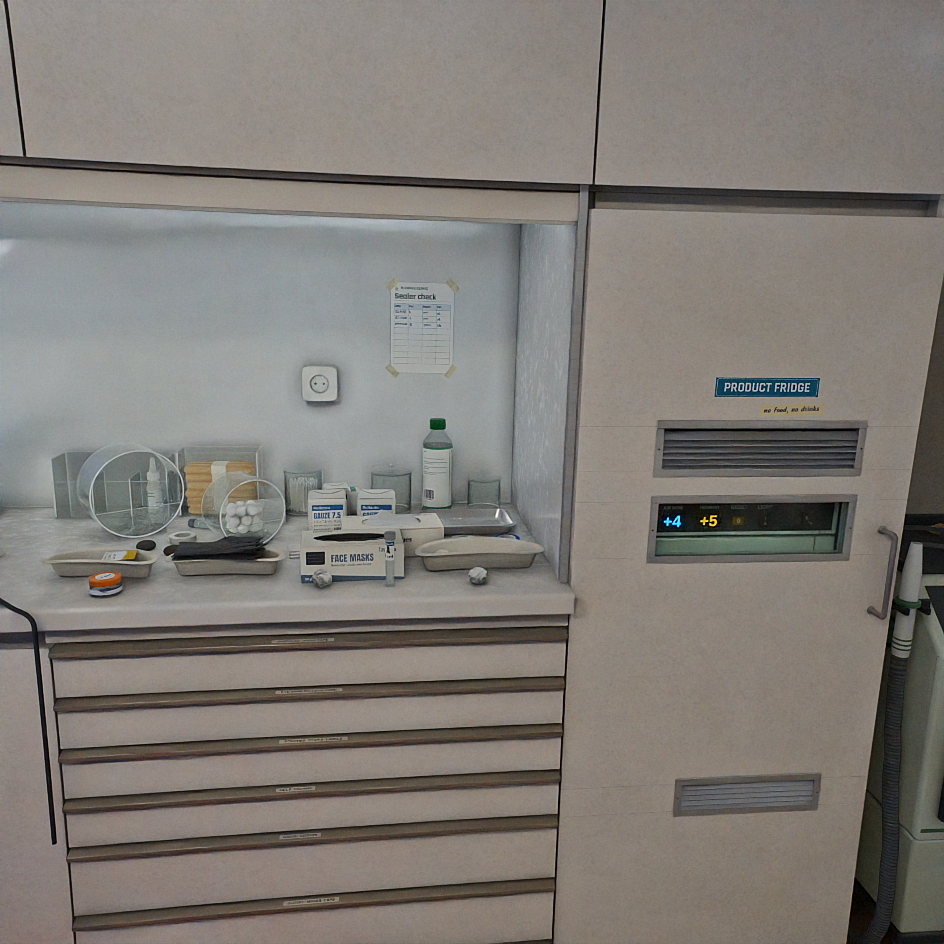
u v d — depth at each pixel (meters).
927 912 1.747
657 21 1.219
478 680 1.436
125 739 1.377
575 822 1.536
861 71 1.273
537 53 1.208
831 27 1.252
